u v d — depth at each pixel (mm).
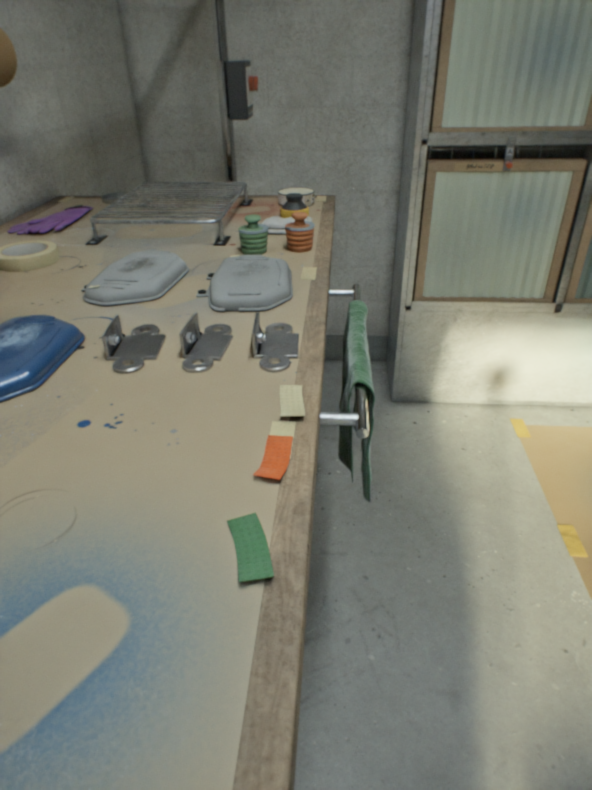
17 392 610
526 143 1691
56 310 819
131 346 701
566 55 1578
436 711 1188
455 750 1122
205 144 2084
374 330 2441
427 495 1761
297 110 1997
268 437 537
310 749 1129
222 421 564
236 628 362
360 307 946
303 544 422
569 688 1225
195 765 293
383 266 2282
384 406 2203
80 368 666
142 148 2110
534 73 1610
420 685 1237
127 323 774
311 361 670
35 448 532
